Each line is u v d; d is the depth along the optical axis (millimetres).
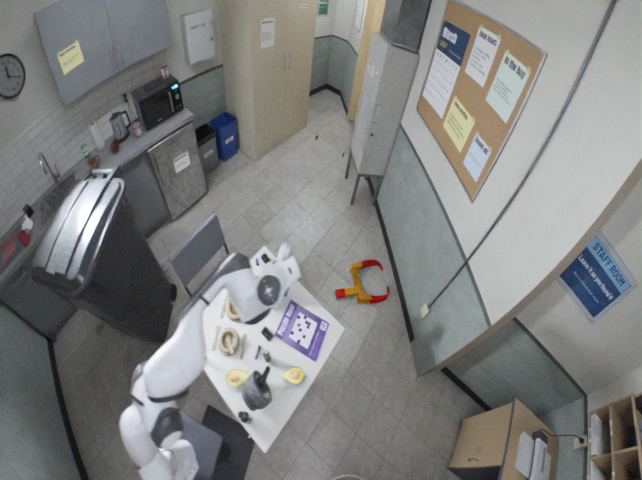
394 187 2426
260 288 590
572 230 620
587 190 536
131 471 1085
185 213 2491
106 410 1250
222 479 1260
